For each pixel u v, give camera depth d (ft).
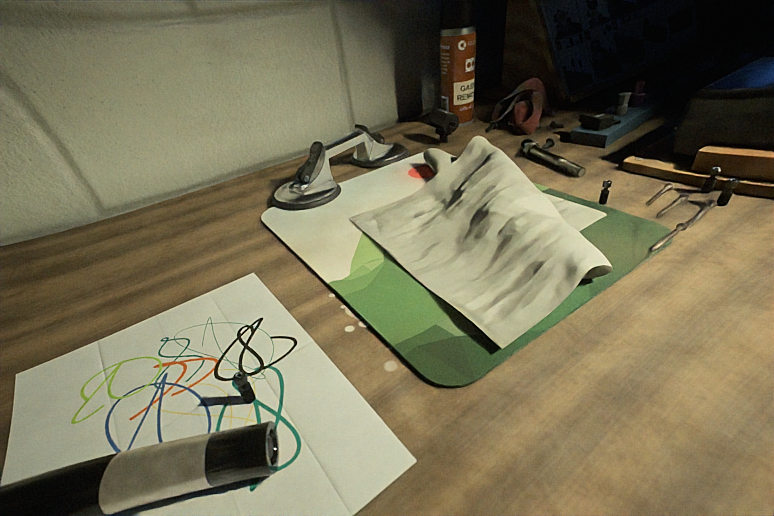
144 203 1.910
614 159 1.747
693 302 1.029
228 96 1.929
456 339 0.985
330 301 1.169
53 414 0.950
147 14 1.657
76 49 1.589
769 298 1.023
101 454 0.852
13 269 1.486
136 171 1.832
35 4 1.516
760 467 0.727
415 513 0.695
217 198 1.840
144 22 1.665
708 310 1.004
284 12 1.936
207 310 1.189
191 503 0.748
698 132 1.506
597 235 1.285
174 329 1.136
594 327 0.991
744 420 0.786
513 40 2.542
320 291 1.212
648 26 2.717
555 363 0.915
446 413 0.839
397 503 0.710
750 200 1.375
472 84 2.228
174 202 1.846
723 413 0.797
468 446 0.778
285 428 0.847
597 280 1.112
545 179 1.666
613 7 2.556
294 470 0.773
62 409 0.957
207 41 1.796
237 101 1.961
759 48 2.690
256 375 0.970
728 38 3.030
